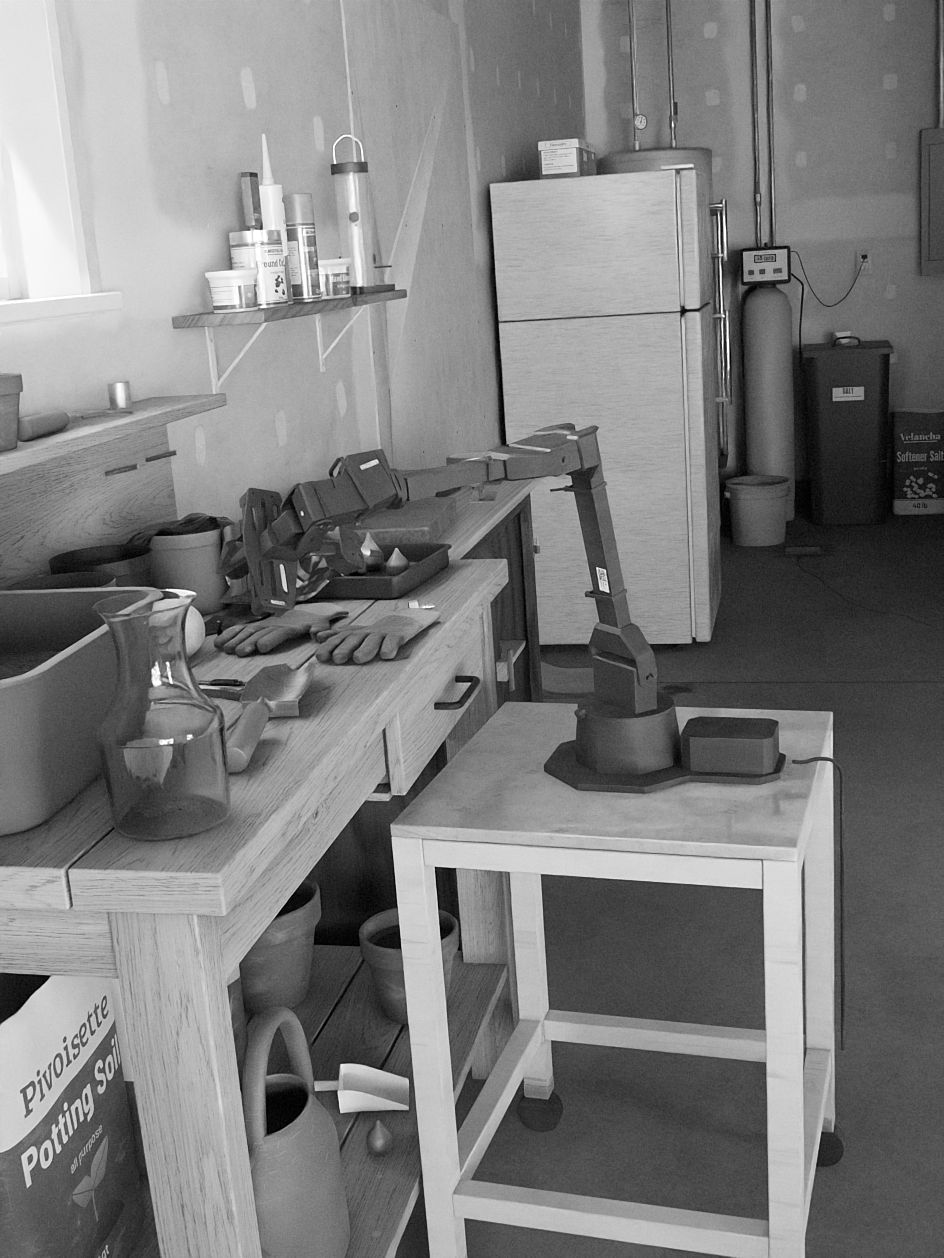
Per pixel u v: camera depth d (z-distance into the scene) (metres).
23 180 2.089
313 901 2.280
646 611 4.901
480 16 4.737
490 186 4.652
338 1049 2.177
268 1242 1.608
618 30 6.851
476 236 4.639
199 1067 1.227
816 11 6.643
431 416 4.037
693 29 6.778
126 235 2.254
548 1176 2.199
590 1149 2.257
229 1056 1.252
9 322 1.859
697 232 4.557
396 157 3.722
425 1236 2.082
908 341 6.929
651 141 6.948
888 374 6.619
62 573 1.844
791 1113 1.663
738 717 1.853
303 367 3.041
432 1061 1.797
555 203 4.621
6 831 1.268
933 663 4.607
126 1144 1.744
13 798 1.258
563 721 2.056
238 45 2.707
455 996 2.309
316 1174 1.644
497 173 4.968
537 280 4.696
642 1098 2.383
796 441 7.165
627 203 4.573
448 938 2.201
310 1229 1.637
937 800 3.518
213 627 1.954
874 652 4.771
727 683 4.554
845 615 5.248
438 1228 1.862
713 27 6.756
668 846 1.625
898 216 6.794
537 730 2.026
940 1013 2.571
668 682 4.607
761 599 5.562
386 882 2.591
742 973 2.764
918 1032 2.516
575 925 3.009
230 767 1.388
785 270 6.660
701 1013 2.632
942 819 3.405
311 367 3.090
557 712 2.098
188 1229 1.275
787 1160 1.681
